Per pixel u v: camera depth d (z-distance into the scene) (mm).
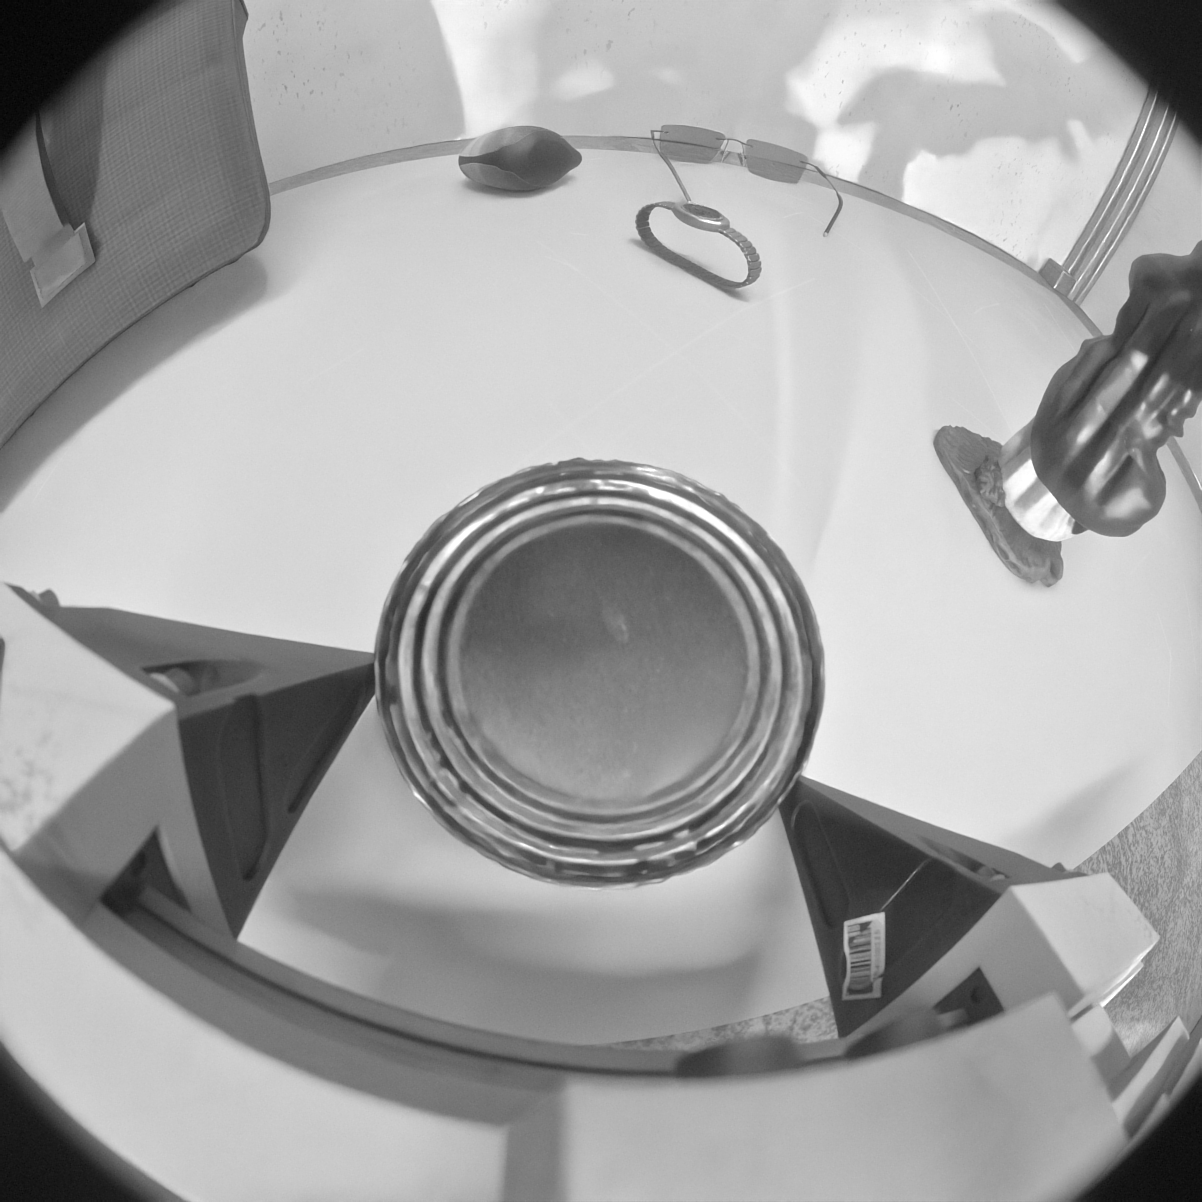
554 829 77
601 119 308
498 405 153
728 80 261
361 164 285
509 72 248
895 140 289
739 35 208
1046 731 122
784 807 98
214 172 102
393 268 191
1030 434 128
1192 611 162
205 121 78
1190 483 245
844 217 280
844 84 240
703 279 197
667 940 96
